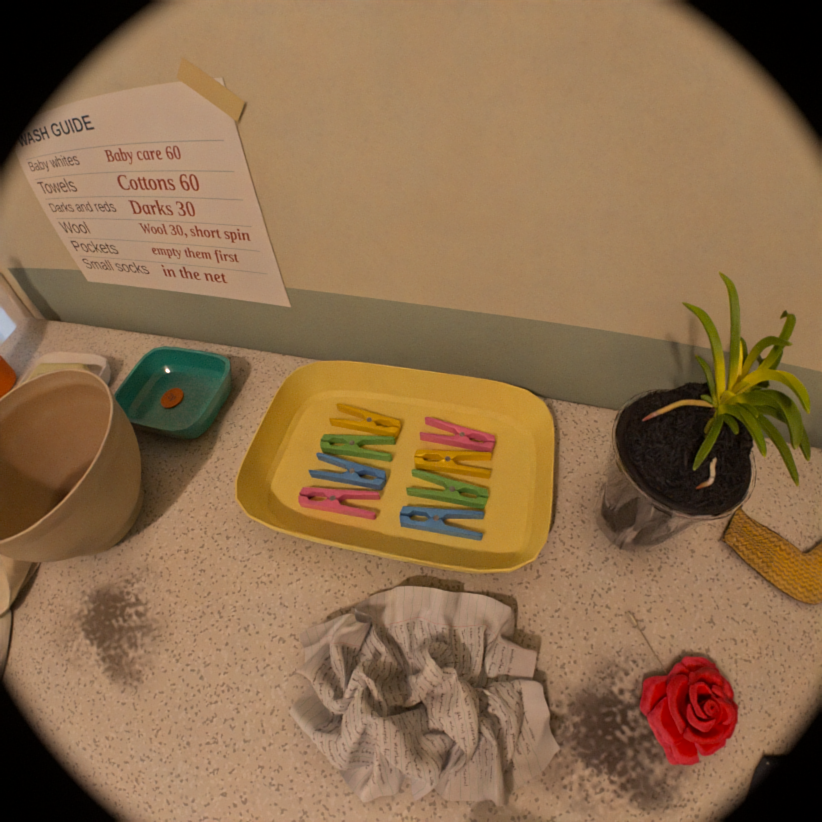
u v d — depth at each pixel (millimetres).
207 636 315
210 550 355
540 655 298
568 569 332
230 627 319
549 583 327
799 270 273
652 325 350
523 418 400
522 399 393
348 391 439
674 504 245
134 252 432
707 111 219
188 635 316
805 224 247
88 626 319
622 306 344
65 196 386
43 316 587
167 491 390
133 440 341
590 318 362
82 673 298
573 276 335
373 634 300
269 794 255
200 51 258
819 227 244
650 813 235
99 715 280
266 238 379
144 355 454
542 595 322
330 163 310
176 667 302
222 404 438
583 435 402
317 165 314
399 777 252
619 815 237
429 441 402
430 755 244
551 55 222
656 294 326
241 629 318
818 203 232
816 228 245
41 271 499
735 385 201
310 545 354
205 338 528
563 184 281
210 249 405
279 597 331
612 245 305
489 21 216
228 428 428
